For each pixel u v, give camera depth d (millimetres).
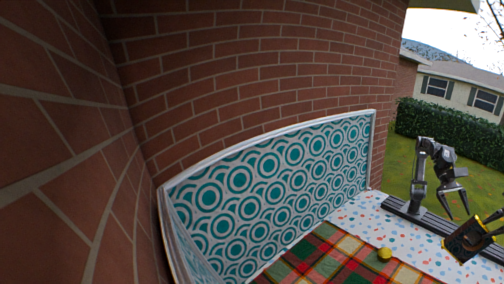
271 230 740
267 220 700
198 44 213
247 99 540
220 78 381
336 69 840
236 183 506
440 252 1013
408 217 1153
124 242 74
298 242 904
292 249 866
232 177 483
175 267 150
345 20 649
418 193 1059
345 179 1082
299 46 576
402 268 900
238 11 238
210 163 378
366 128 1019
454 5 895
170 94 235
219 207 476
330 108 976
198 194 387
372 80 1131
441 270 926
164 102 229
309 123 652
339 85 930
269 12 339
